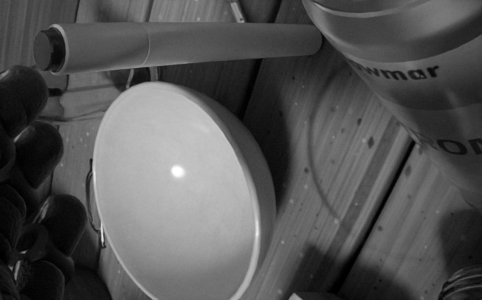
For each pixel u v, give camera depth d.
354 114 0.252
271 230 0.242
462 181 0.152
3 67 0.365
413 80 0.102
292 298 0.254
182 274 0.301
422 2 0.084
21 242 0.135
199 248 0.309
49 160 0.136
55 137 0.139
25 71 0.118
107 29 0.152
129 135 0.304
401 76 0.103
